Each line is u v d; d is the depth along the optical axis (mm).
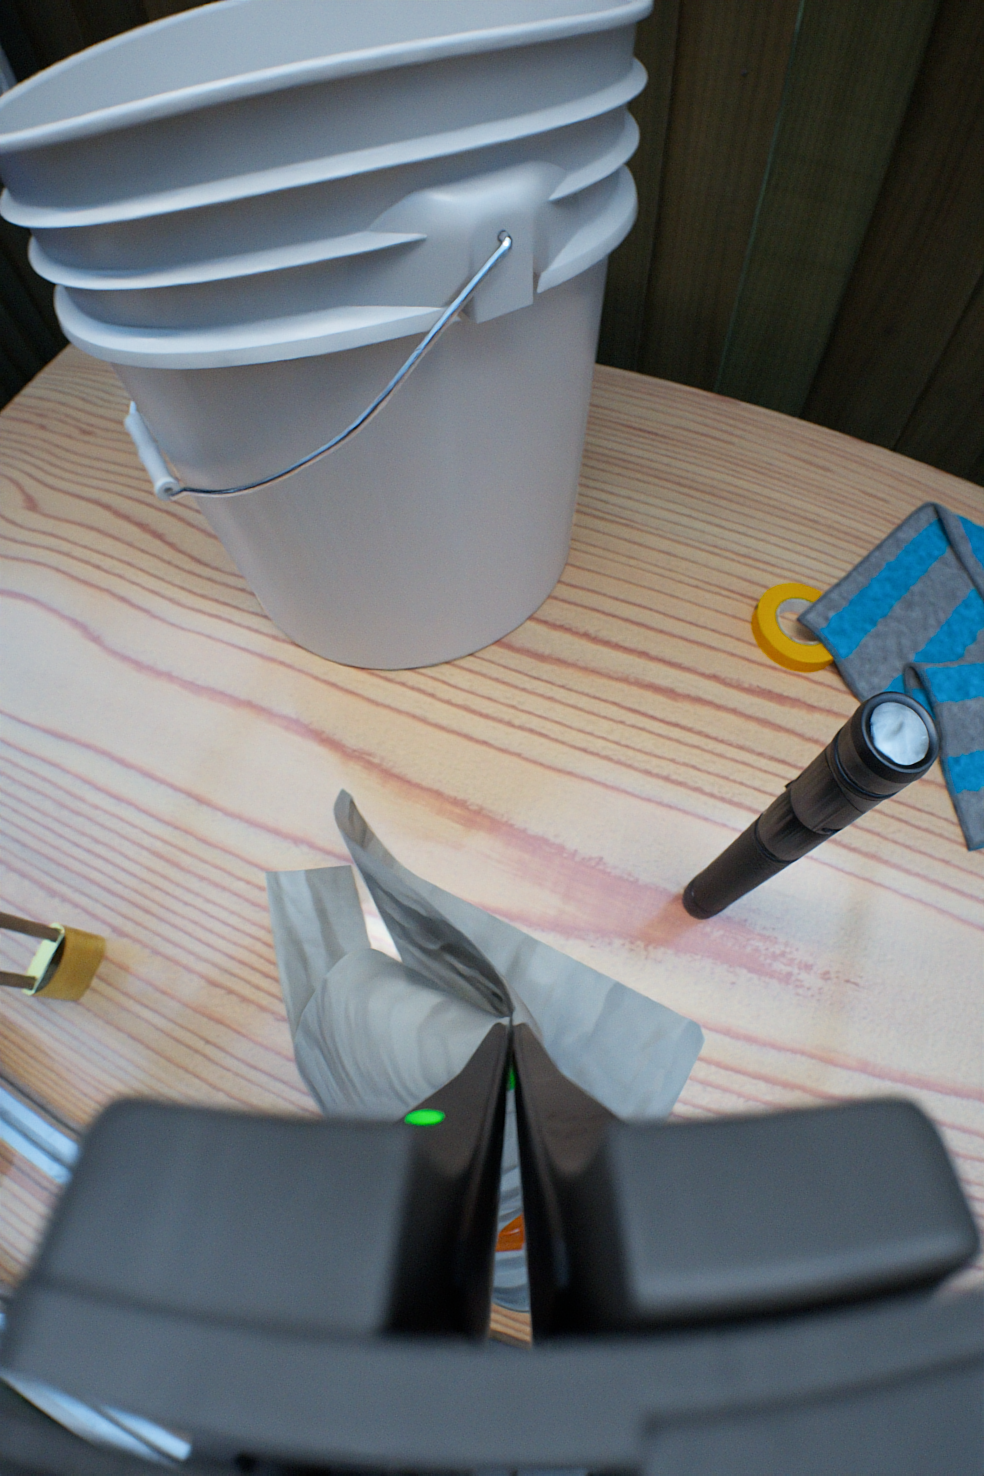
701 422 566
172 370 235
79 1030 378
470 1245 54
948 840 402
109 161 146
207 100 128
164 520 549
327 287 199
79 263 191
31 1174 340
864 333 559
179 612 505
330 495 300
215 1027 379
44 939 346
